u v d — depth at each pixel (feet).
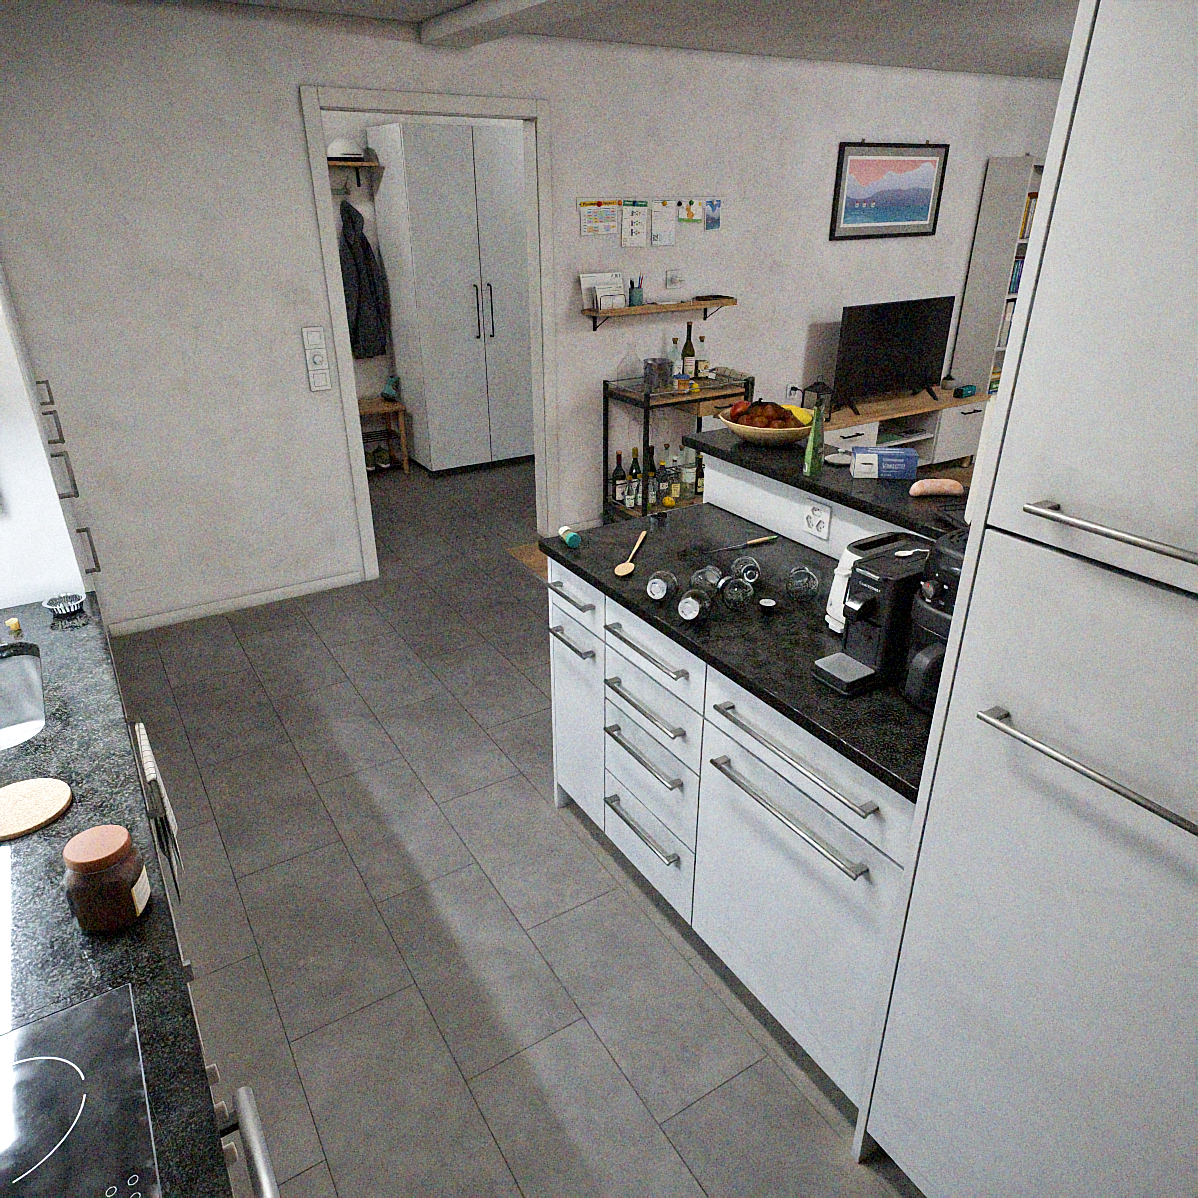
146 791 9.120
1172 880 3.422
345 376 12.601
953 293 18.962
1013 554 3.672
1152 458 3.121
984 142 17.789
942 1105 4.844
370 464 18.649
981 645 3.912
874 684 5.326
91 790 4.458
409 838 8.441
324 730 10.122
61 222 10.278
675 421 16.173
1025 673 3.755
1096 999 3.842
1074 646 3.535
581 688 7.696
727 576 6.332
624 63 13.173
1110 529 3.182
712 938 6.724
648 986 6.883
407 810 8.819
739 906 6.283
